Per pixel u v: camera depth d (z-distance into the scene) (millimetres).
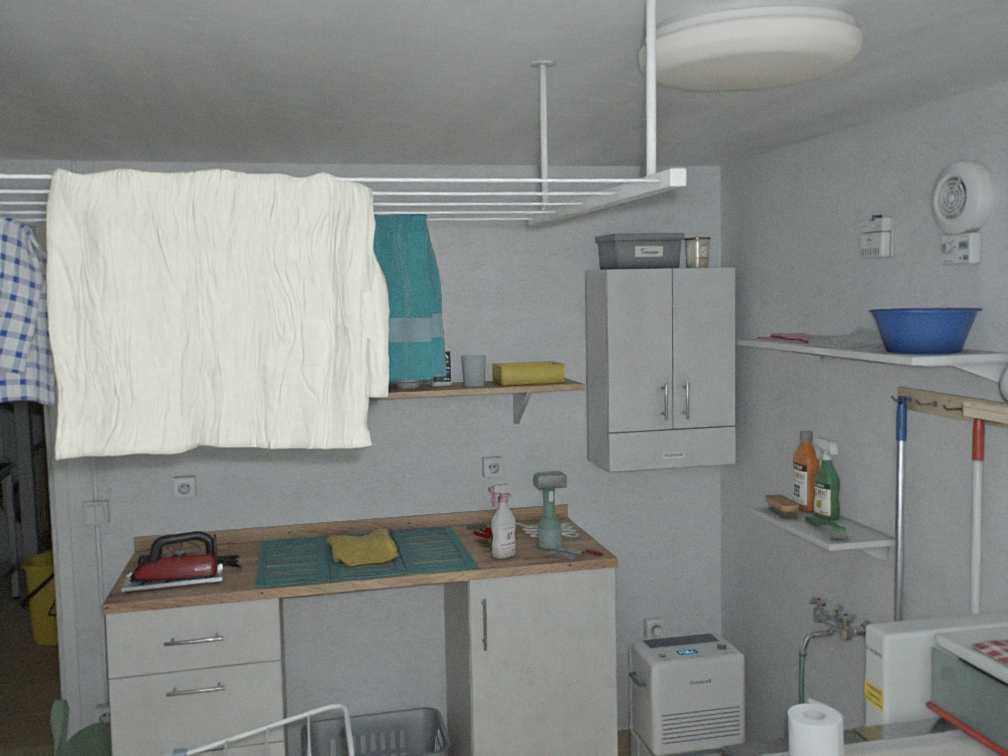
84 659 3396
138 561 3182
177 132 2712
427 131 2767
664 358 3489
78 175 1157
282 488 3493
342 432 1240
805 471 3059
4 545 6566
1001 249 2309
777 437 3401
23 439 6512
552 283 3649
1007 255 2291
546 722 3189
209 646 2925
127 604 2832
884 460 2793
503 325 3621
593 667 3209
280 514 3500
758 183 3462
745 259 3582
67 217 1170
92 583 3379
